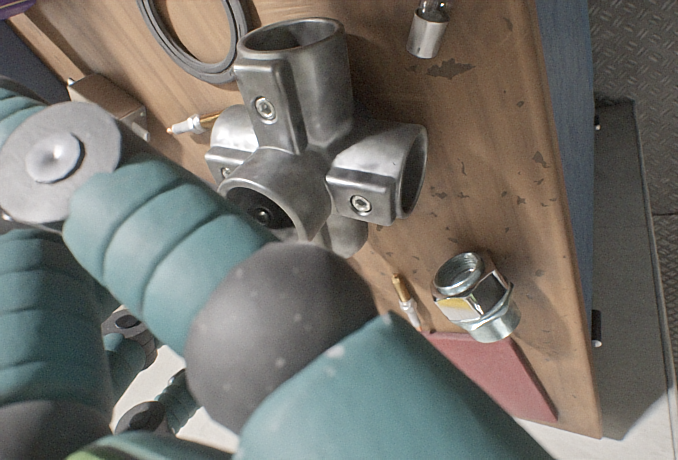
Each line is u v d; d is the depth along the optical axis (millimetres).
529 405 368
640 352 457
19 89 54
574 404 345
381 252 311
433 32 156
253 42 175
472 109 188
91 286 55
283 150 174
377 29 180
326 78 161
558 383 332
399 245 293
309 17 181
